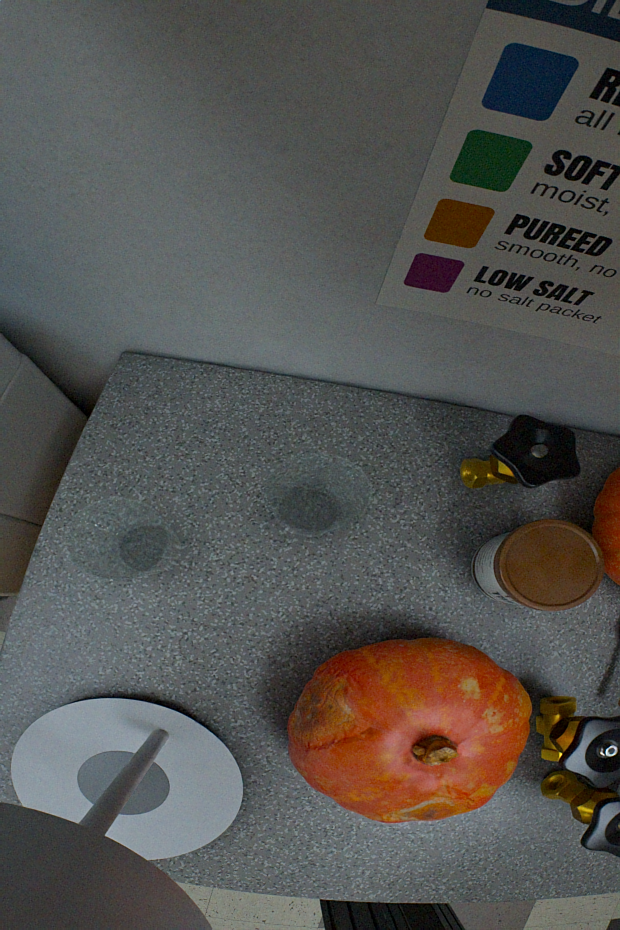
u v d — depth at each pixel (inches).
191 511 17.09
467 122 7.19
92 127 8.34
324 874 12.30
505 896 12.01
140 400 18.55
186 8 5.41
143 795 12.61
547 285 11.50
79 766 12.81
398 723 11.34
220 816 12.54
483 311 13.24
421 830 13.16
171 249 12.70
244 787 13.53
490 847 12.91
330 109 7.49
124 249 12.90
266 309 15.29
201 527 16.90
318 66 6.51
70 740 13.15
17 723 13.69
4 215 11.58
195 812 12.53
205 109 7.76
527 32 5.07
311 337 16.67
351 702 11.85
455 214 9.72
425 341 15.67
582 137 6.91
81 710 13.61
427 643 13.51
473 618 16.31
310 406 18.94
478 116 7.00
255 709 14.66
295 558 16.73
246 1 5.25
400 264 11.87
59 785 12.45
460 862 12.64
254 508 17.29
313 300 14.39
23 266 14.21
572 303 11.98
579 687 15.48
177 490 17.33
